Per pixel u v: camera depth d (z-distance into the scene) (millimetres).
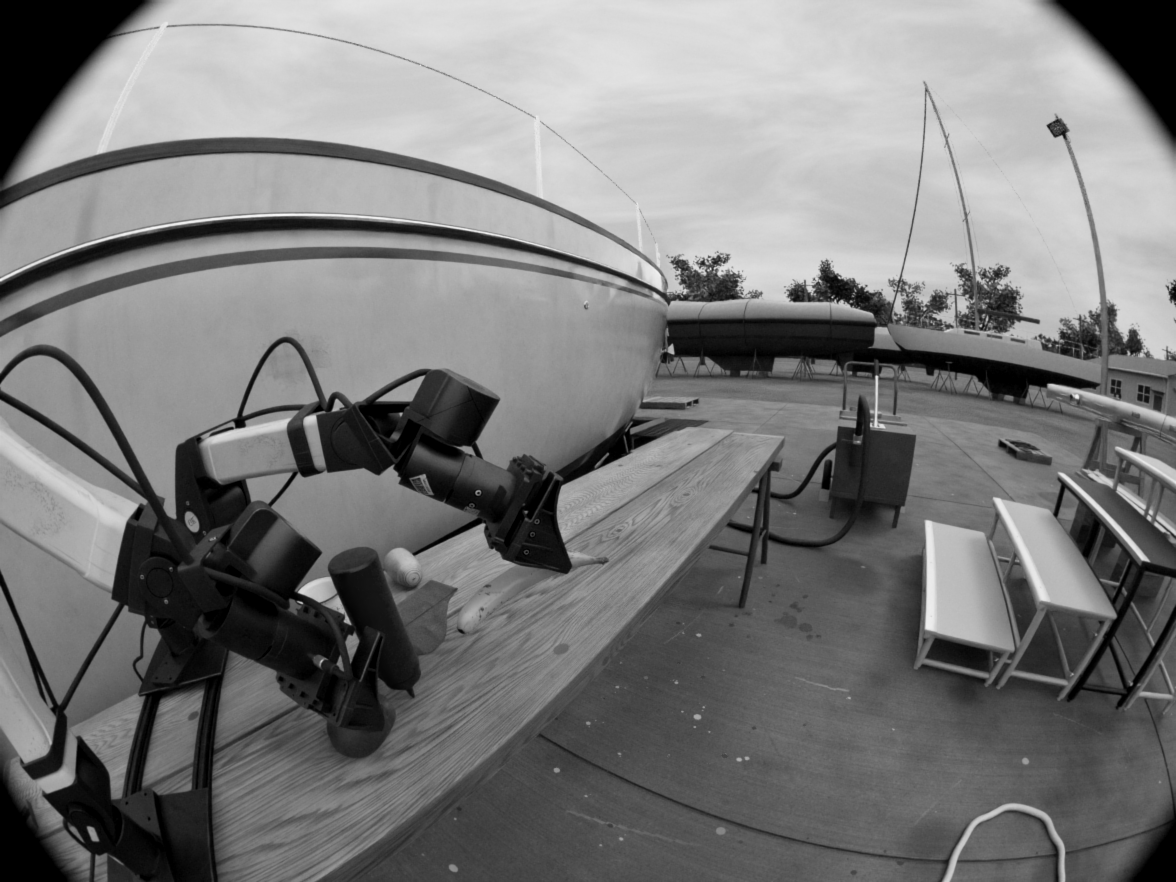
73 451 232
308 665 242
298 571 231
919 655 939
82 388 232
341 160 570
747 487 1057
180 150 223
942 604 985
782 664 1144
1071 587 580
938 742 658
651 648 1312
